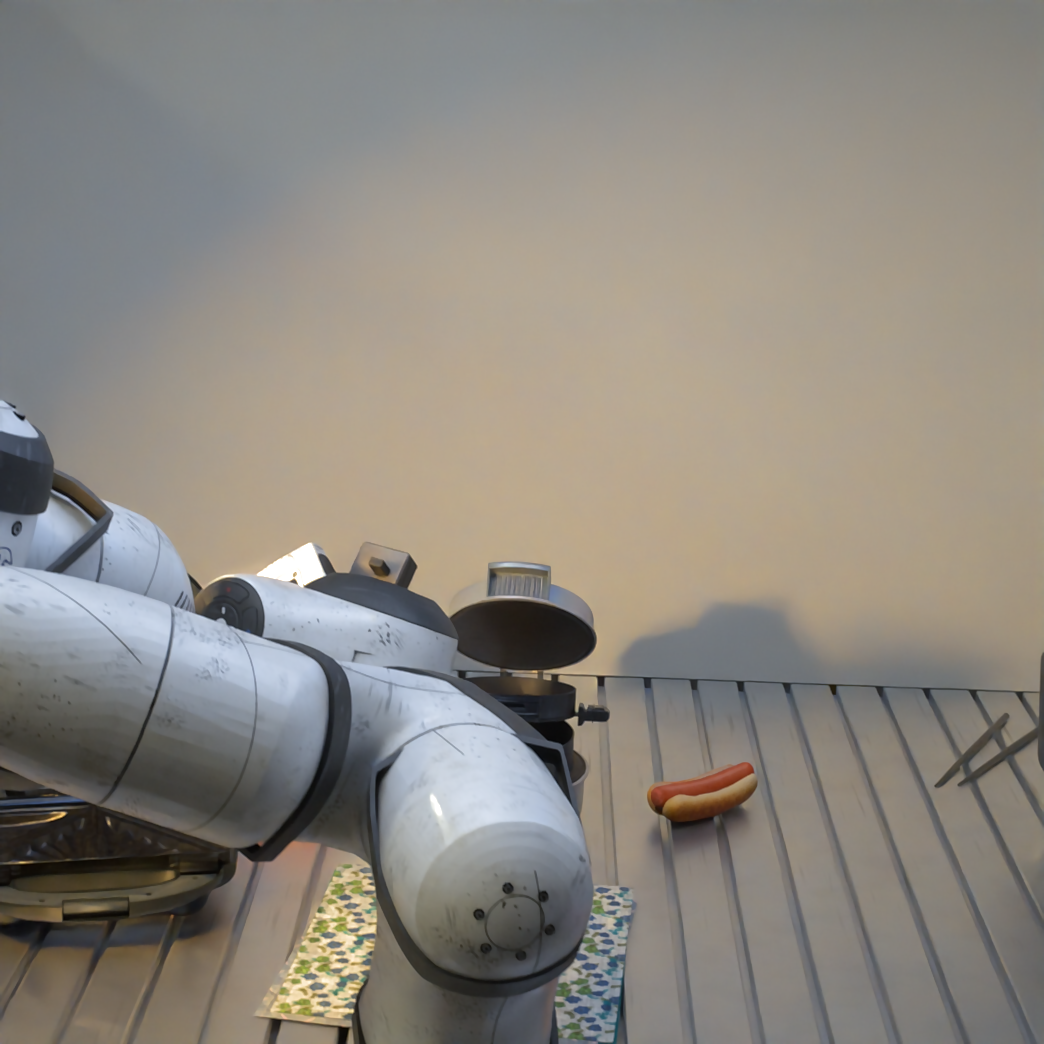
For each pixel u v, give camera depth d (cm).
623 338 218.6
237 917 171.3
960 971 165.2
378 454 222.8
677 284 216.9
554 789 105.0
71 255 217.5
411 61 211.0
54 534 117.4
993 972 165.2
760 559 225.2
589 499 223.7
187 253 217.2
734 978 162.8
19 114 213.5
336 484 223.9
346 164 214.1
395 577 153.9
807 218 214.6
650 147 212.9
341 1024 153.6
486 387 220.5
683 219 214.9
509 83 211.4
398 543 225.6
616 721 216.1
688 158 213.2
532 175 214.0
